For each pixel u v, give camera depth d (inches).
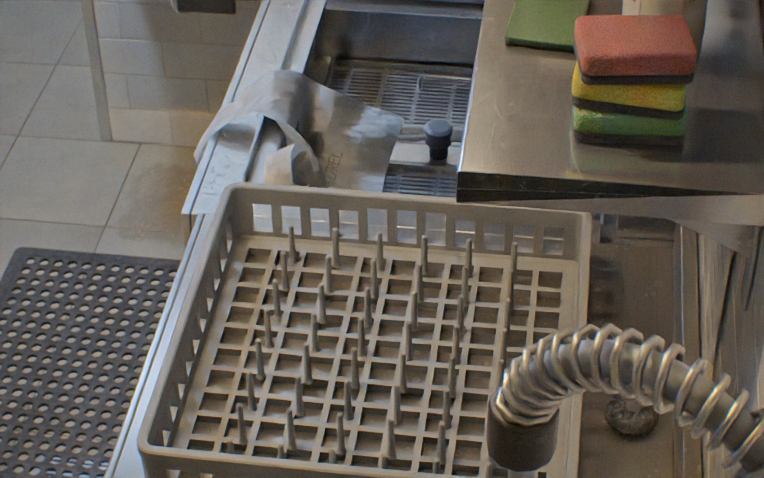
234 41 142.56
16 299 133.53
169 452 67.59
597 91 49.94
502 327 78.64
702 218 49.89
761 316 52.33
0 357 128.31
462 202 50.80
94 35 144.01
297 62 98.62
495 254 82.82
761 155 50.43
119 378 126.32
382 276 81.80
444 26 105.92
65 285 135.34
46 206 144.06
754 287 54.82
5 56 164.44
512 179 49.92
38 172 148.17
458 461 71.64
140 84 147.14
